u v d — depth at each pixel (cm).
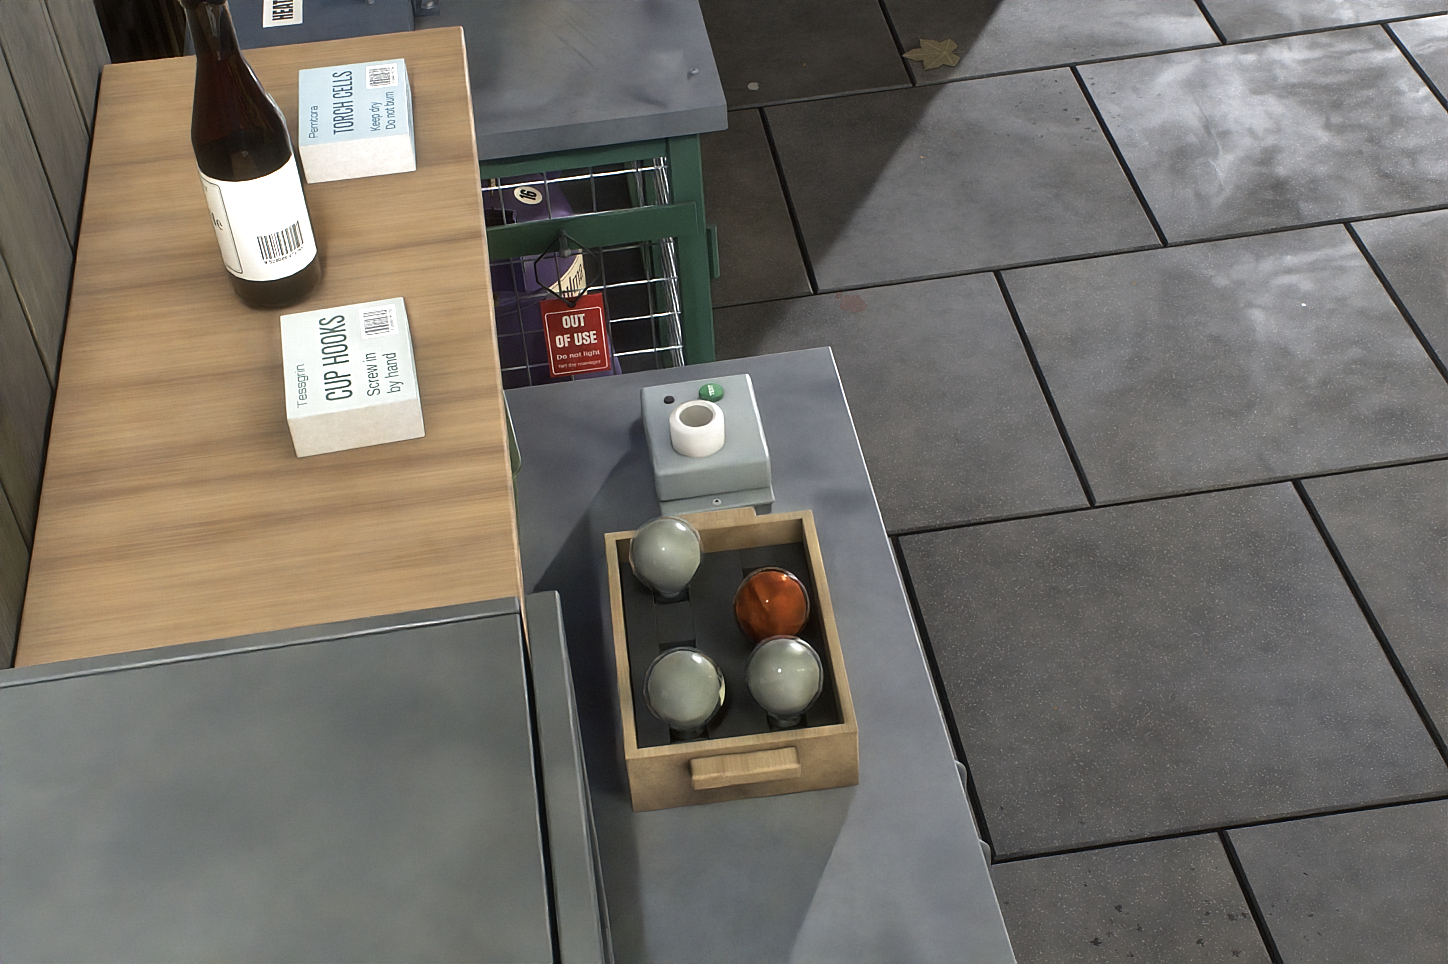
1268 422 313.5
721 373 189.9
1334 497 300.4
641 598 163.6
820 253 352.1
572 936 69.7
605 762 155.9
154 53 265.3
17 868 73.2
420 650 80.0
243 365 132.5
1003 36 401.6
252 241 132.3
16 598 116.9
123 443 127.4
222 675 79.6
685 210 225.8
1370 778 262.1
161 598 117.0
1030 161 369.1
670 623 161.4
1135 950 245.0
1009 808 261.4
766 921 144.4
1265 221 351.7
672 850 149.4
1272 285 338.4
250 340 134.4
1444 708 270.0
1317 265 341.7
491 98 220.1
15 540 118.3
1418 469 303.9
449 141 151.0
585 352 234.5
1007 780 264.8
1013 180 365.0
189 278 139.9
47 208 137.6
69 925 71.3
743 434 177.1
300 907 71.2
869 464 311.2
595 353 234.8
